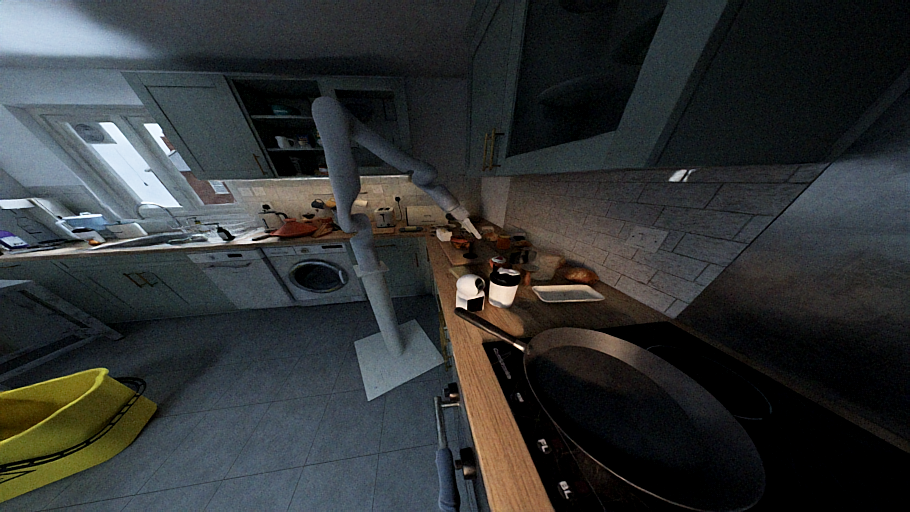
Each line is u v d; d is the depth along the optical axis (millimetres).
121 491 733
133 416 897
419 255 1598
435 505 679
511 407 328
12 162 1377
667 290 529
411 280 1747
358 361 1235
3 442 616
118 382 891
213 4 793
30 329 1418
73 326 1431
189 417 962
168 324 1625
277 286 1582
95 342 1457
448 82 1428
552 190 916
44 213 1439
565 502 231
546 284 708
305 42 1022
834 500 227
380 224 1626
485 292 670
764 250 372
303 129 1462
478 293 527
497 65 670
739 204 394
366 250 797
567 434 262
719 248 428
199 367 1228
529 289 679
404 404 990
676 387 335
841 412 311
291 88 1227
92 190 1528
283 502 696
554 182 897
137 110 1359
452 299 636
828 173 307
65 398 853
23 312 1401
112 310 1528
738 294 410
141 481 756
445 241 1181
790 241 345
